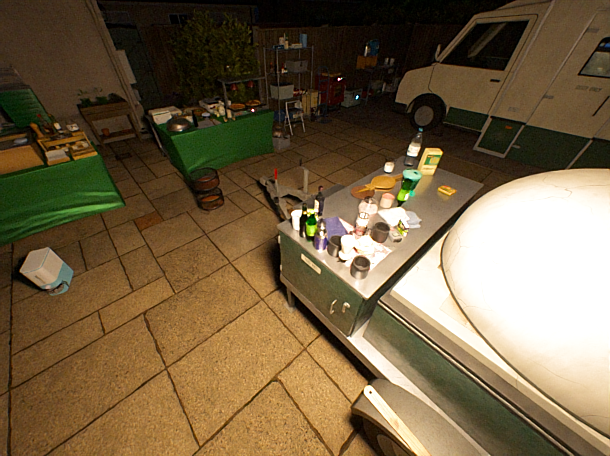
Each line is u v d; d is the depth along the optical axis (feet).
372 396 2.895
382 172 6.590
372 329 4.412
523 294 2.713
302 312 6.986
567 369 2.446
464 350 3.243
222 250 8.825
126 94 15.384
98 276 7.933
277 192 8.585
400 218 4.790
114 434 4.945
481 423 3.360
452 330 3.287
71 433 4.957
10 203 8.391
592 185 2.949
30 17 11.769
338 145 15.993
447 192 5.717
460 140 16.676
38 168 8.477
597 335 2.258
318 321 6.782
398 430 2.658
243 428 5.021
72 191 9.376
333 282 4.207
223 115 13.015
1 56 11.793
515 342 2.809
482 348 3.109
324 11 35.053
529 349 2.692
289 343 6.325
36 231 9.112
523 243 2.865
